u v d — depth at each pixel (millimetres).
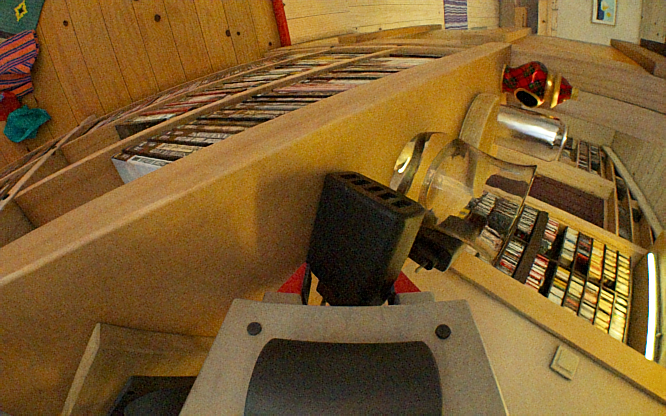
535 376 323
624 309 583
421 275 737
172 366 108
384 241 102
